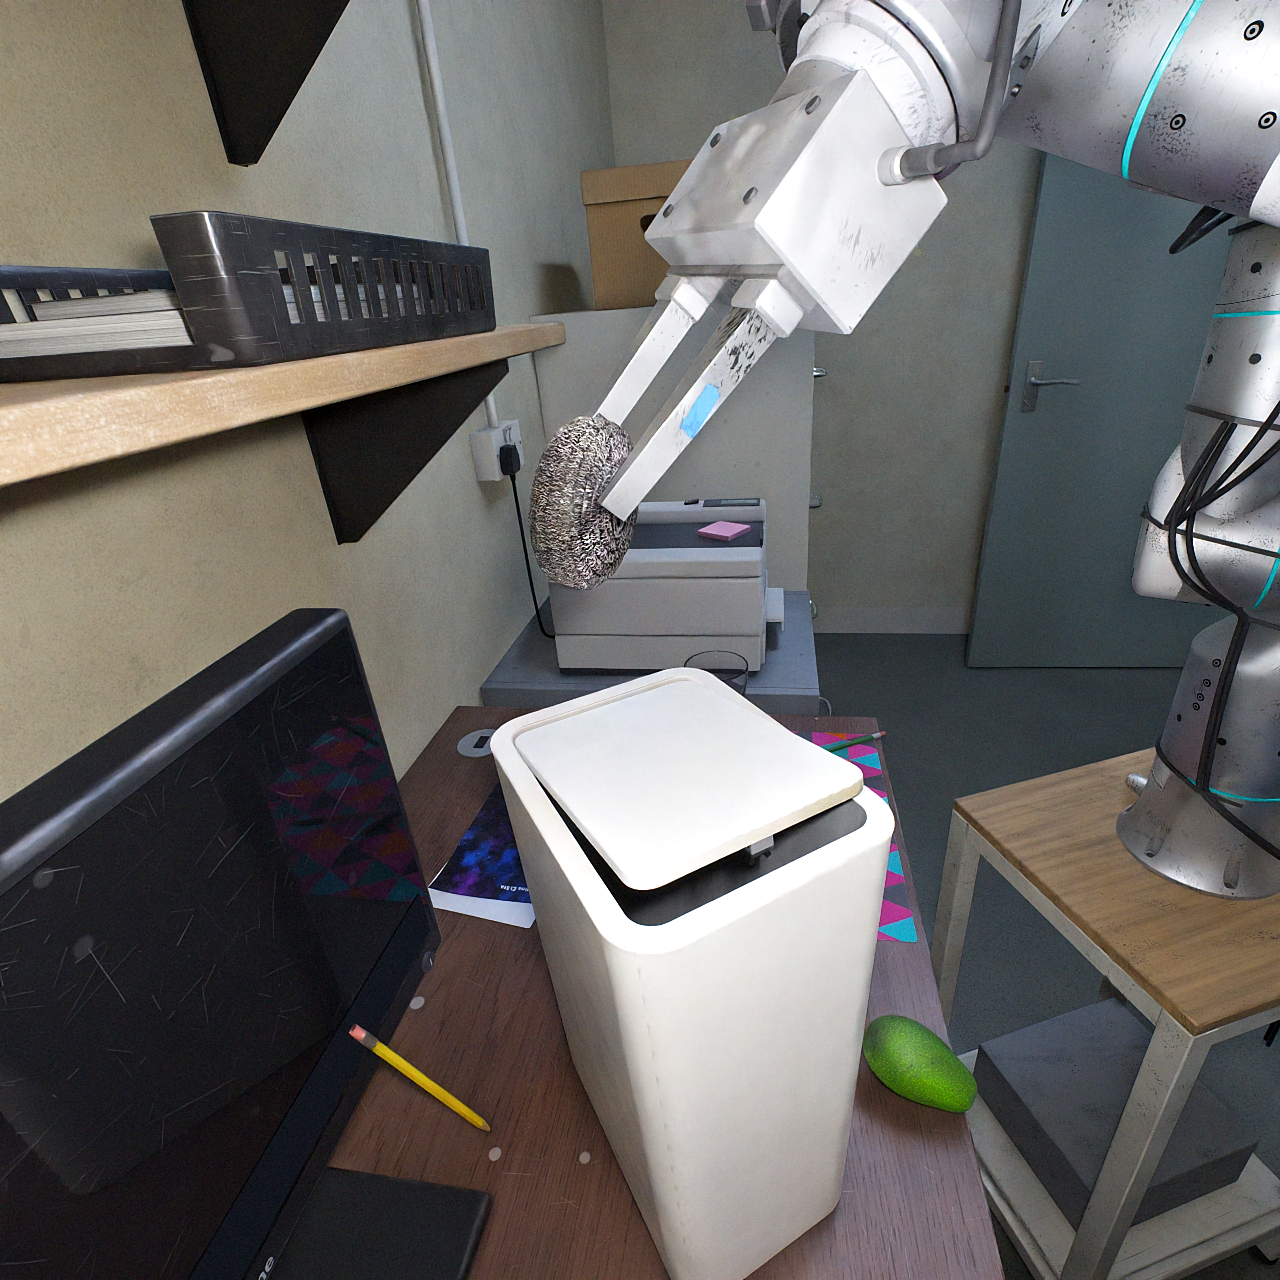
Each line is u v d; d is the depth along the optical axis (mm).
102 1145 311
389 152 988
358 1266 489
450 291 537
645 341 336
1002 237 2259
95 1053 307
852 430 2598
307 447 820
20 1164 277
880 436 2592
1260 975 668
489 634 1348
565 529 292
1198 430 641
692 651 1247
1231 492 629
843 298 266
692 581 1187
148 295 399
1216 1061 1291
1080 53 315
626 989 325
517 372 1480
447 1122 585
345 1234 507
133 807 323
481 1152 562
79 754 335
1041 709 2353
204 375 306
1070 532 2354
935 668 2648
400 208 1017
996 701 2416
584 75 1966
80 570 555
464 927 768
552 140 1695
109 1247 315
